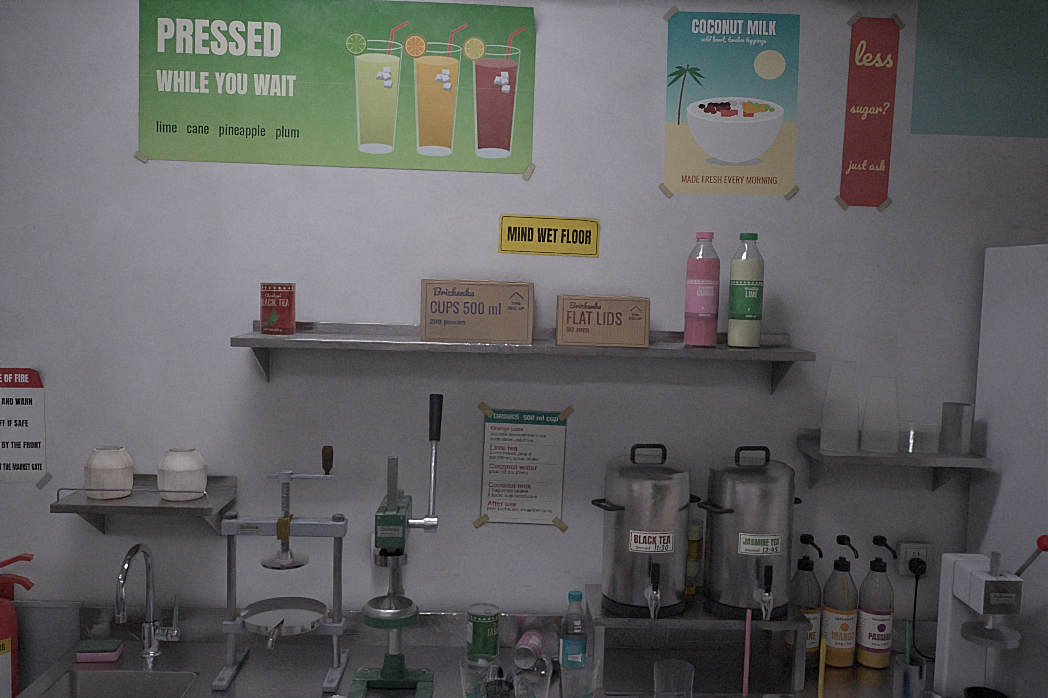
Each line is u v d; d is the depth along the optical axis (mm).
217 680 2203
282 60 2375
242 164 2394
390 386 2448
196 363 2430
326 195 2406
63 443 2437
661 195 2428
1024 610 2199
